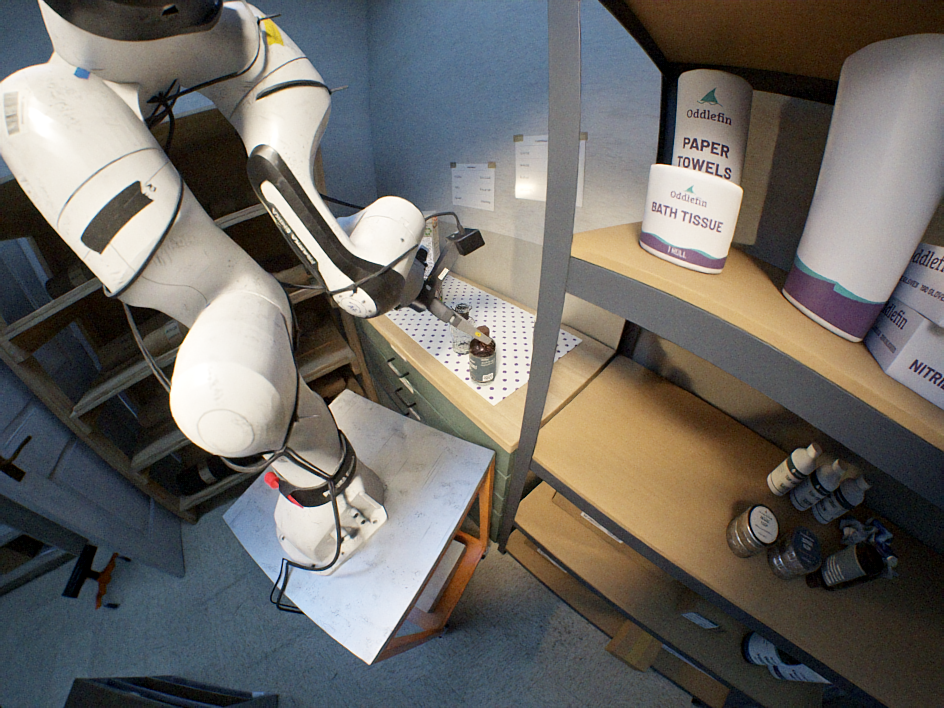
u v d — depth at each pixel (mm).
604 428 531
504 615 785
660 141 397
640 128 439
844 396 95
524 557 898
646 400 584
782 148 235
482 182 882
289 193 203
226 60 102
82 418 393
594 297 275
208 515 951
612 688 461
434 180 1074
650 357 679
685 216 209
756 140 267
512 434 534
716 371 530
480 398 615
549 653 631
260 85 136
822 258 134
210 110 437
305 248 256
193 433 120
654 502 382
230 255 188
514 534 984
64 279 329
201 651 390
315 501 295
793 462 289
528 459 505
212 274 179
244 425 139
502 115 686
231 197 889
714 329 184
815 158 193
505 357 726
